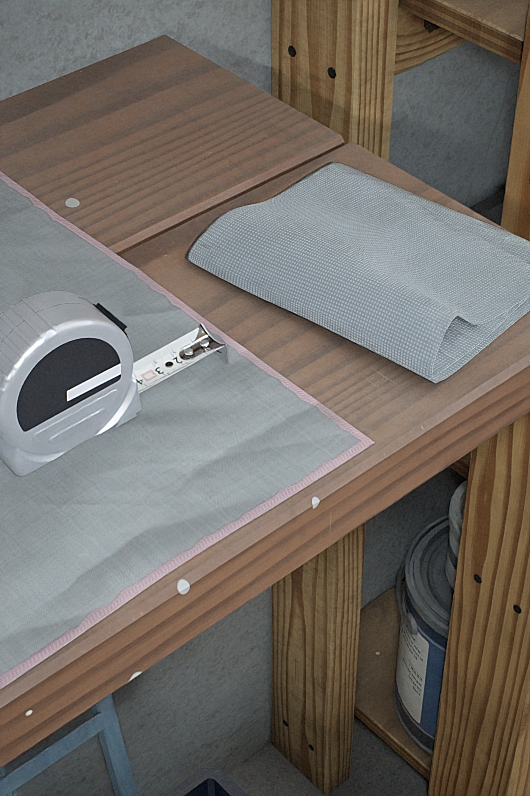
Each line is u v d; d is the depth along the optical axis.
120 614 0.536
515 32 0.878
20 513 0.574
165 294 0.681
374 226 0.705
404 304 0.631
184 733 1.423
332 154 0.775
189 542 0.562
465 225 0.714
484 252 0.695
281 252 0.673
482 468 1.033
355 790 1.514
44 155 0.775
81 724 1.288
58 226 0.723
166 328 0.662
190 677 1.375
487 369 0.640
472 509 1.066
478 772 1.236
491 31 0.888
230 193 0.750
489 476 1.031
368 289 0.642
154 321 0.666
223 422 0.614
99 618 0.533
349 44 0.936
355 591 1.315
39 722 0.529
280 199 0.728
